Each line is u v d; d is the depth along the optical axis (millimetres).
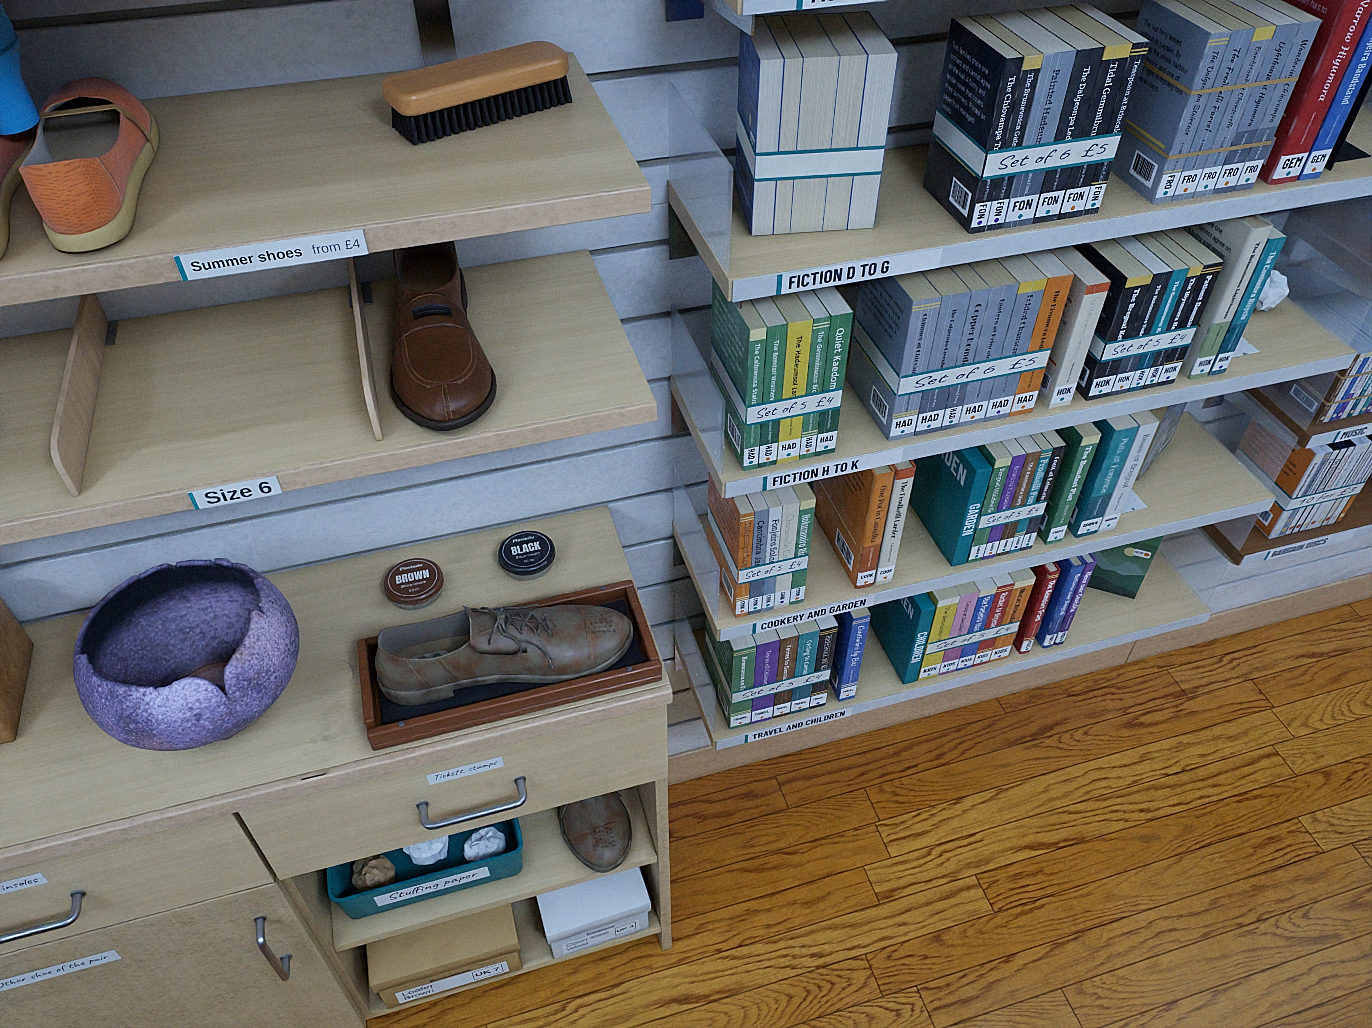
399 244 794
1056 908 1873
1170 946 1824
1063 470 1414
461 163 852
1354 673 2249
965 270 1153
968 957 1809
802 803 2022
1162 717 2167
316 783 1159
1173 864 1934
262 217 787
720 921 1854
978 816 2003
